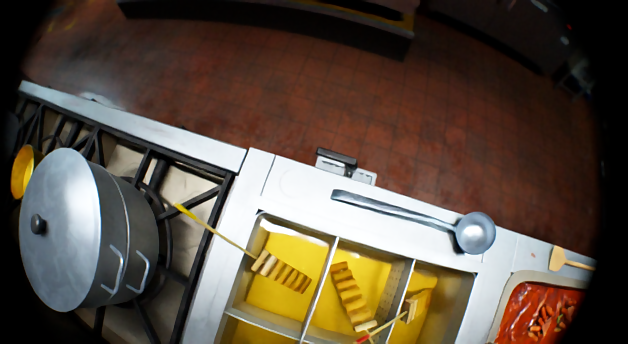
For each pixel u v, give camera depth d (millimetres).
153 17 1771
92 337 419
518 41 1408
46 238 280
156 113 1500
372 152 1403
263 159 495
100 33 1813
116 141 677
